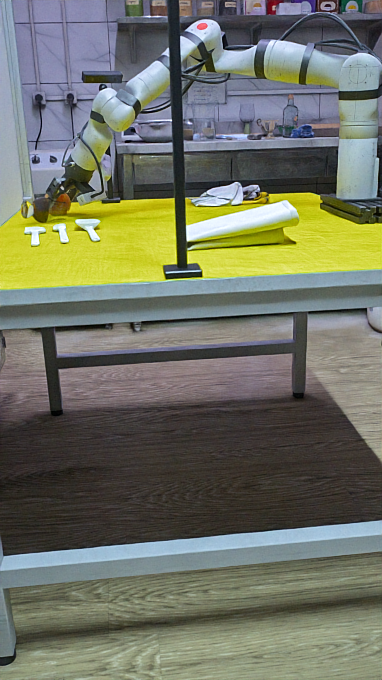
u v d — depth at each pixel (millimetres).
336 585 1389
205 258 1142
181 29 3412
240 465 1888
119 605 1351
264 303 1025
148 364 2711
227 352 2244
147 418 2211
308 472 1839
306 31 3511
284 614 1312
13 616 1330
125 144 2889
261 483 1791
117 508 1695
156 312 1010
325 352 2786
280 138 3078
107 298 983
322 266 1050
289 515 1641
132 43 3422
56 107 3485
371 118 1481
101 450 2002
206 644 1243
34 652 1236
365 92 1454
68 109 3496
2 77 1776
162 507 1693
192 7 3403
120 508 1694
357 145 1500
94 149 1591
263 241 1237
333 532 1212
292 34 3508
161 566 1172
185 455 1955
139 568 1168
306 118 3666
